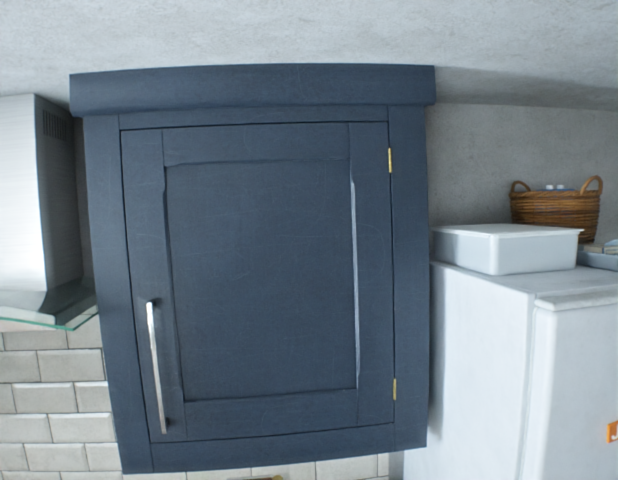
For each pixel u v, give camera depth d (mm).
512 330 703
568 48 757
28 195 921
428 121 1259
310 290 934
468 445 868
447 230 1002
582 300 605
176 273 899
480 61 861
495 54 813
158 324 896
